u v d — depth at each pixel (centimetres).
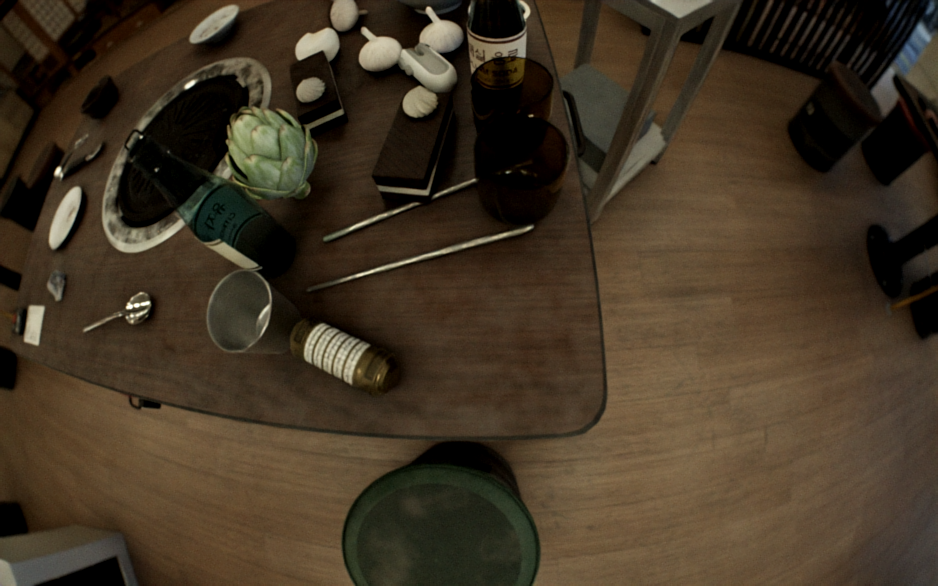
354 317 33.9
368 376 28.1
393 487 53.1
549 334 31.4
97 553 68.1
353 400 31.5
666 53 46.2
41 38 172.8
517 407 29.7
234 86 48.6
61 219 47.6
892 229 90.6
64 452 104.4
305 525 90.6
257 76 48.4
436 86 39.7
